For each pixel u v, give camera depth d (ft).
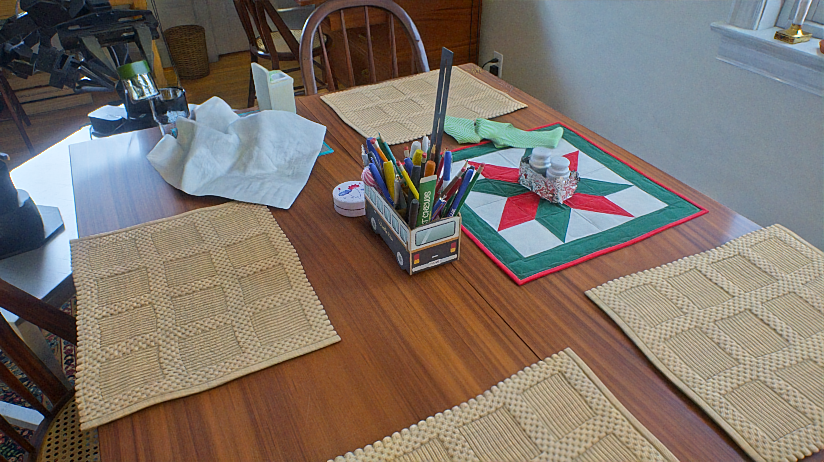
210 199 3.831
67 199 4.741
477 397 2.498
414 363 2.680
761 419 2.406
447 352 2.733
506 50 8.948
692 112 6.304
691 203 3.739
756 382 2.566
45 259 4.103
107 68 2.959
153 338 2.790
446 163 3.051
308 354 2.729
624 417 2.416
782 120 5.455
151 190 3.928
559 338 2.801
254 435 2.376
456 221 3.076
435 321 2.900
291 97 4.777
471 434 2.357
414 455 2.283
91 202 3.811
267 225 3.547
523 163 3.815
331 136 4.564
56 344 6.012
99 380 2.592
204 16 12.286
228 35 13.023
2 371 3.251
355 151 4.360
